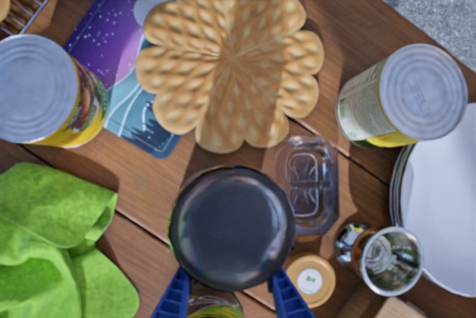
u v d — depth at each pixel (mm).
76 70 283
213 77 380
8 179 341
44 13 379
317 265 347
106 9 383
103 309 372
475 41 1390
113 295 374
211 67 381
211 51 383
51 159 375
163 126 377
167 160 386
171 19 378
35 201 343
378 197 407
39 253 353
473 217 392
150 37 375
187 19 379
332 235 400
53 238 338
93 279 371
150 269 380
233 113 382
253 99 384
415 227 374
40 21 378
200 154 390
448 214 389
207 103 381
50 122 277
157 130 383
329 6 410
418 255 330
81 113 302
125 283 375
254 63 386
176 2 380
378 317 338
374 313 343
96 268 369
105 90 376
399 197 377
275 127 387
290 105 392
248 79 384
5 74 274
